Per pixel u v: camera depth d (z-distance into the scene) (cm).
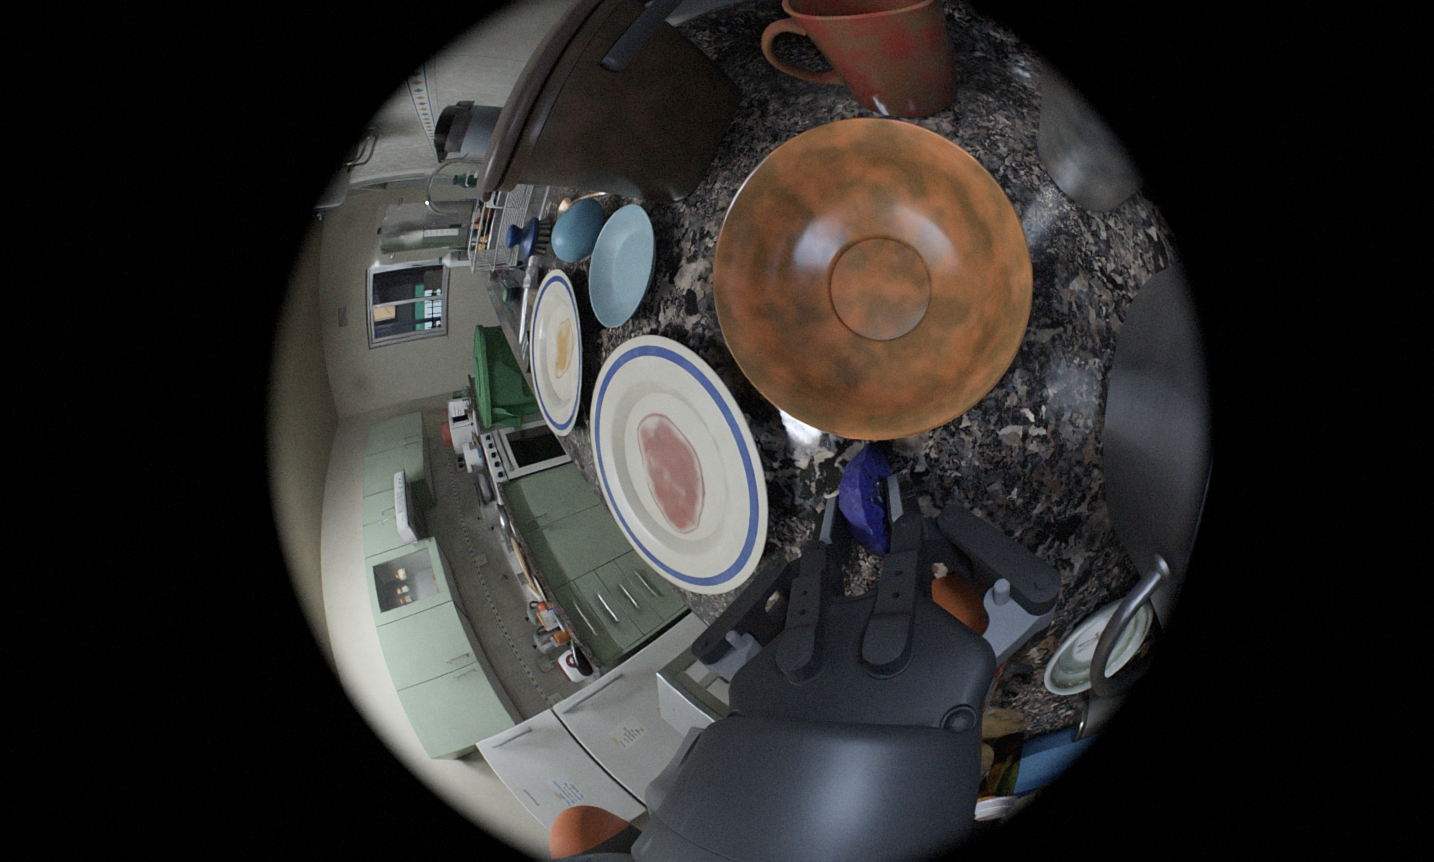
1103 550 7.1
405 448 146.4
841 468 17.6
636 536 31.3
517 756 42.2
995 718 10.6
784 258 15.1
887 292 13.7
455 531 154.8
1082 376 8.0
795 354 15.6
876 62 5.9
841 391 14.3
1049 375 9.3
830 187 12.1
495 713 64.7
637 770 60.5
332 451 97.8
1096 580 7.1
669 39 7.6
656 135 13.5
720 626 10.6
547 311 39.0
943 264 11.0
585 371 35.0
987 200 6.5
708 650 9.5
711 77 11.8
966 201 7.8
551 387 42.7
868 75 7.1
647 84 9.9
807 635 7.4
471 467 181.7
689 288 22.1
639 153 13.8
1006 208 5.7
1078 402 8.4
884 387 13.5
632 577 149.7
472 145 17.4
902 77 6.3
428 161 45.0
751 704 6.5
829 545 12.8
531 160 9.6
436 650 69.6
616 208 26.3
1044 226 7.4
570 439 42.3
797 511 20.1
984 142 7.6
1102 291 6.0
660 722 84.2
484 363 130.8
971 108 6.9
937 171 7.8
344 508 85.5
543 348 42.5
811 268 15.2
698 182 19.0
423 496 144.9
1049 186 6.1
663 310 24.3
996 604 5.4
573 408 35.2
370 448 119.4
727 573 23.0
